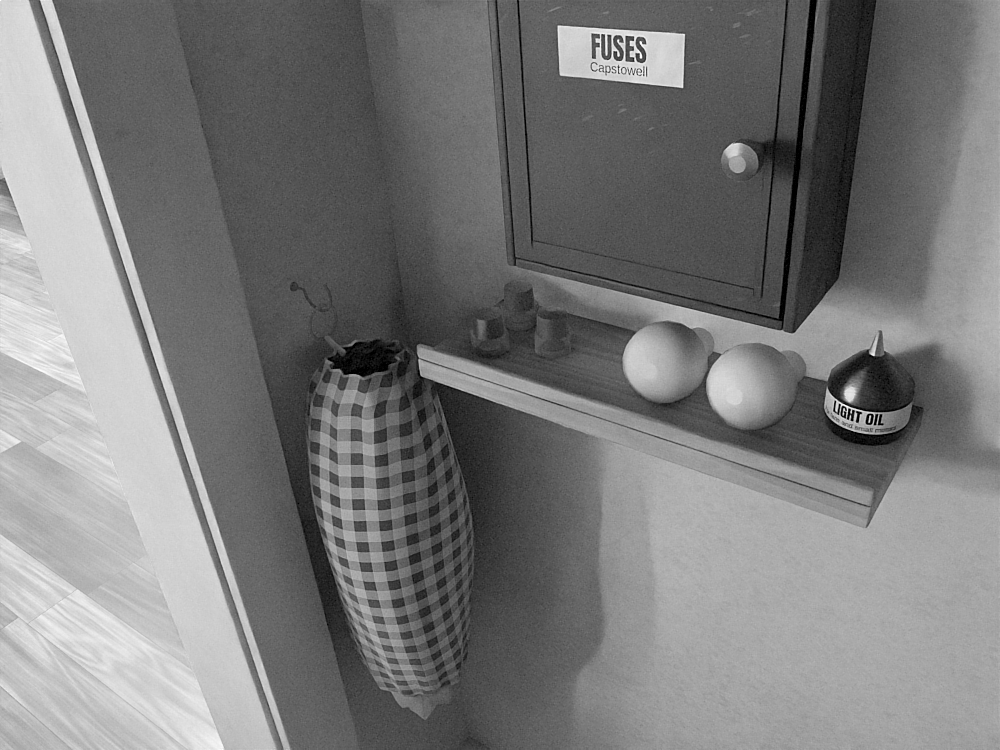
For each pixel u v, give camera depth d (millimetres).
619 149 559
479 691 1181
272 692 861
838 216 564
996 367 574
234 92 666
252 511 774
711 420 620
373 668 900
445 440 776
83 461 2054
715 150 521
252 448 755
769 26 469
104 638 1584
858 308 611
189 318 667
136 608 1642
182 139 622
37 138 601
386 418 729
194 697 1461
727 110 505
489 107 716
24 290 2898
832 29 460
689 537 813
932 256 565
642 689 966
